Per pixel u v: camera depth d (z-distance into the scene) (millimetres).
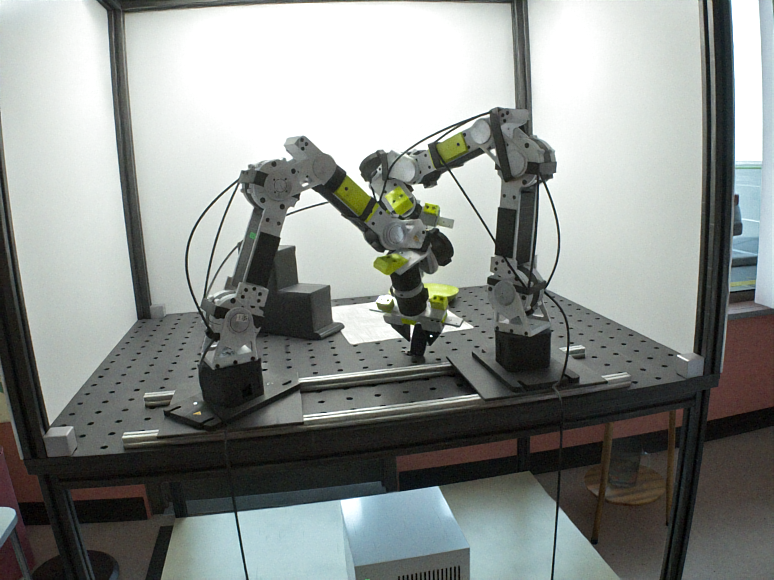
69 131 1195
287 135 1705
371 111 1734
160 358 1330
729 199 981
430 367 1137
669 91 1121
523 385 991
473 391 1060
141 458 881
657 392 1030
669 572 1154
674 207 1154
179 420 925
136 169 1645
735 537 1842
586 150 1486
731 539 1835
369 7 1672
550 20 1585
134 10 1543
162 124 1634
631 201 1309
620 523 2023
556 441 2417
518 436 1004
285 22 1639
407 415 960
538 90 1721
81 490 2145
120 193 1602
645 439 2489
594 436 2444
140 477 898
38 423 842
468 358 1156
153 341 1467
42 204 1029
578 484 2313
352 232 1796
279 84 1672
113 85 1550
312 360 1274
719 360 1045
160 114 1627
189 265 1727
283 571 1560
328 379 1104
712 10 907
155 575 1854
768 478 2168
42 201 1030
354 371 1195
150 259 1702
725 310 1026
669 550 1162
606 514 2088
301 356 1304
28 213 962
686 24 1034
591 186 1482
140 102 1610
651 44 1155
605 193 1418
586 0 1381
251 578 1532
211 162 1681
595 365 1145
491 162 1831
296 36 1652
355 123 1733
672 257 1177
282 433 927
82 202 1266
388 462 2342
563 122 1591
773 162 2239
